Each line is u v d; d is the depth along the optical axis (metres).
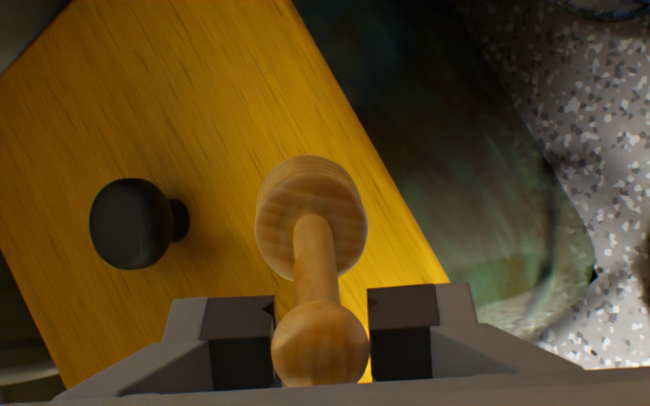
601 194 0.492
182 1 0.422
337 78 0.407
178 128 0.425
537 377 0.156
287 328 0.179
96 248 0.414
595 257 0.494
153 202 0.404
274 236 0.260
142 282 0.436
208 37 0.418
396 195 0.387
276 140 0.406
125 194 0.406
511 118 0.499
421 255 0.382
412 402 0.151
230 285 0.417
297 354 0.177
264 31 0.406
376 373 0.193
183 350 0.188
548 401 0.149
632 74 0.484
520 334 0.472
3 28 0.495
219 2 0.415
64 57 0.450
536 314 0.457
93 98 0.444
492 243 0.425
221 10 0.414
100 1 0.440
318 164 0.271
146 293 0.436
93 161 0.445
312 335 0.177
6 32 0.498
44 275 0.459
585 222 0.496
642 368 0.156
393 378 0.193
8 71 0.464
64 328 0.455
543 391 0.151
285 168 0.276
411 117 0.432
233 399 0.155
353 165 0.392
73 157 0.450
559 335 0.503
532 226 0.457
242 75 0.411
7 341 0.574
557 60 0.499
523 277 0.437
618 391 0.150
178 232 0.423
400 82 0.440
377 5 0.462
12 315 0.583
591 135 0.493
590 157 0.494
